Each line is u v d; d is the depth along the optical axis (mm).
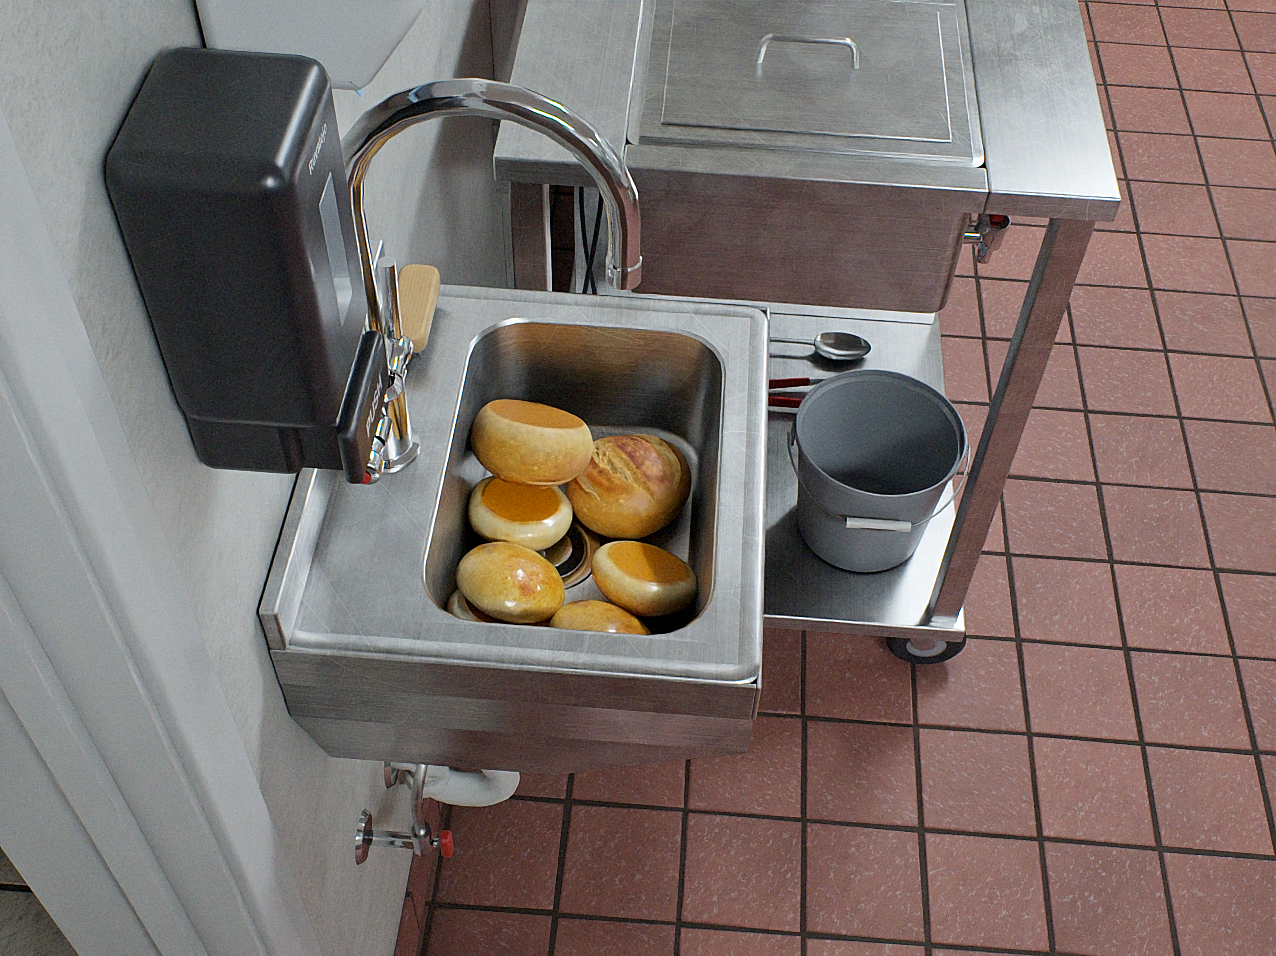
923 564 1988
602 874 1861
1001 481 1697
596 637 1057
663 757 1155
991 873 1874
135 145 686
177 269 724
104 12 688
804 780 1956
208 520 895
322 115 733
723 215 1450
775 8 1534
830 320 2295
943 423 1927
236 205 689
